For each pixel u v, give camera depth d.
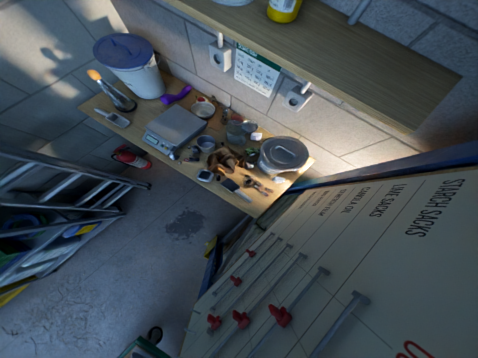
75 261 1.470
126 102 0.805
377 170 0.442
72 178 0.955
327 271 0.264
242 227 1.625
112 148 1.306
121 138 1.291
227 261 0.876
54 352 1.329
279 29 0.305
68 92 0.805
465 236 0.175
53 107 0.809
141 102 0.874
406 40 0.312
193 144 0.845
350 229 0.311
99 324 1.387
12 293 1.260
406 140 0.495
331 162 0.824
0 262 0.873
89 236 1.411
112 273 1.470
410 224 0.231
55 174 1.118
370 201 0.334
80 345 1.349
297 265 0.340
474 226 0.176
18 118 0.746
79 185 1.367
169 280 1.488
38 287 1.412
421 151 0.500
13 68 0.621
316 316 0.224
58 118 0.863
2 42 0.559
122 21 0.738
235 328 0.307
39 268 1.248
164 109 0.875
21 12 0.540
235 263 0.613
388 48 0.313
